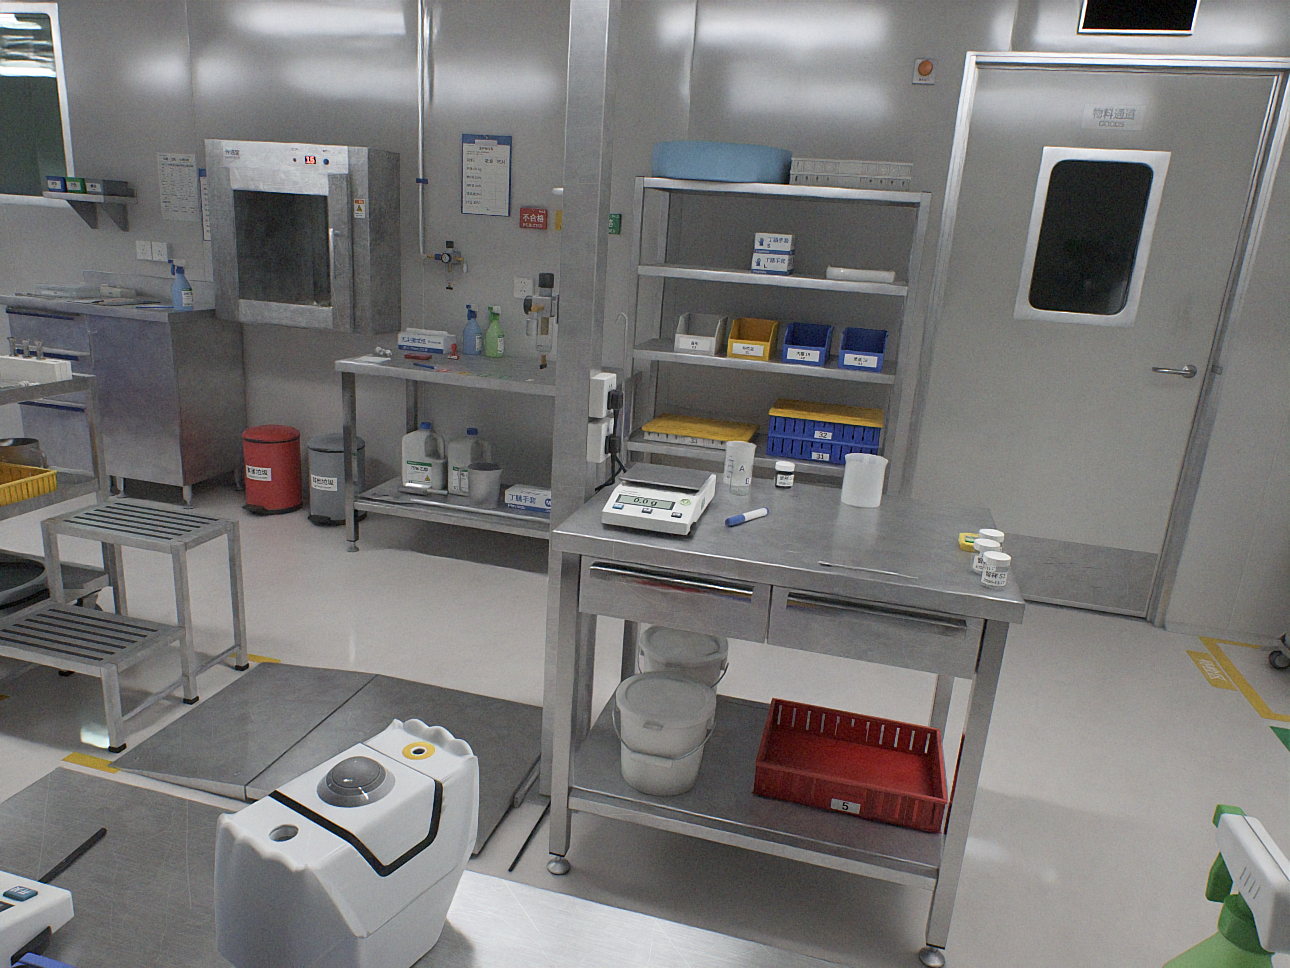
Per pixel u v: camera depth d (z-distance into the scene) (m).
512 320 3.913
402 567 3.610
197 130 4.075
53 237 4.426
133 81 4.096
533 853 2.027
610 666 2.914
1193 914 1.979
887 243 3.437
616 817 1.897
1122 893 2.029
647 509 1.761
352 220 3.712
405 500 3.699
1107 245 4.655
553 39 3.567
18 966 0.608
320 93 3.877
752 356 3.221
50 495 2.615
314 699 2.537
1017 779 2.442
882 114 3.328
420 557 3.728
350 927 0.617
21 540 3.618
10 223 4.472
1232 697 2.995
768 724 2.089
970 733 1.642
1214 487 3.358
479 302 3.932
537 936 0.750
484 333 3.963
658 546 1.694
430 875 0.684
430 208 3.880
